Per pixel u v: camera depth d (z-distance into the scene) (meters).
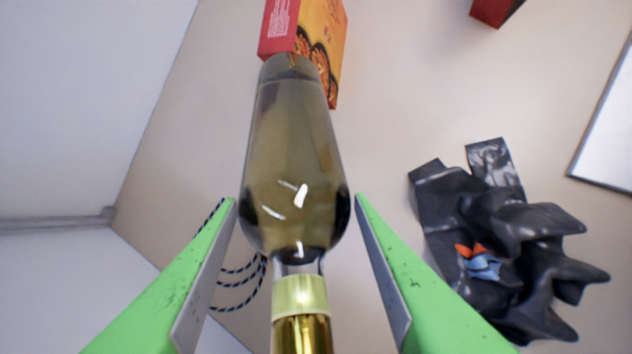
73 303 0.459
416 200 0.444
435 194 0.403
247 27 0.655
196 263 0.094
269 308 0.518
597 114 0.359
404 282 0.085
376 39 0.516
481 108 0.427
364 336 0.443
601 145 0.351
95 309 0.466
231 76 0.651
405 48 0.491
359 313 0.452
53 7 0.505
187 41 0.736
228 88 0.649
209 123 0.656
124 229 0.719
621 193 0.348
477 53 0.442
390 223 0.454
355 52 0.529
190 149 0.668
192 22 0.740
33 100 0.530
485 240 0.367
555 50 0.400
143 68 0.684
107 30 0.590
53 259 0.539
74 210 0.670
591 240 0.353
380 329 0.435
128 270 0.600
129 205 0.726
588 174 0.352
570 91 0.386
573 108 0.381
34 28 0.495
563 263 0.320
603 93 0.368
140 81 0.689
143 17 0.640
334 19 0.465
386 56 0.503
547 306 0.315
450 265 0.363
